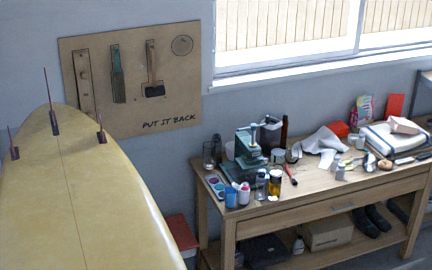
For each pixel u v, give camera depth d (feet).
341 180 9.143
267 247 10.584
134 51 8.285
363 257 11.503
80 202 5.350
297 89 9.914
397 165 9.571
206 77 9.060
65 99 8.305
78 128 6.832
